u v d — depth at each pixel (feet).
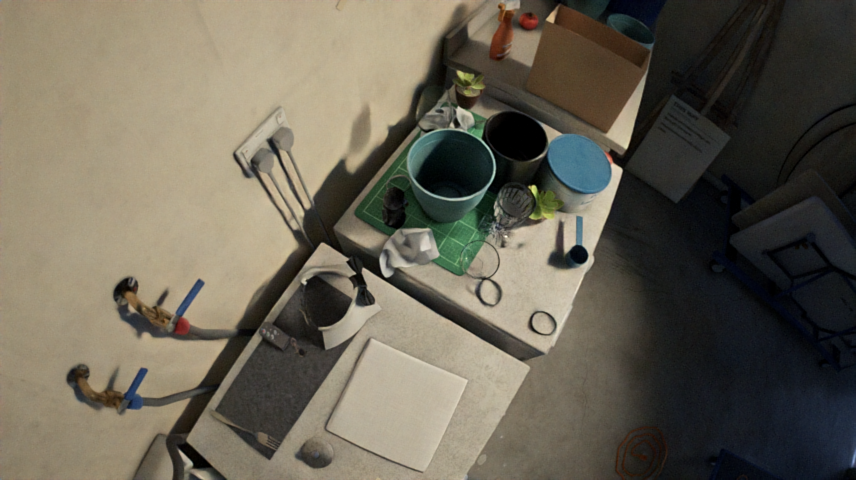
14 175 0.667
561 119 3.276
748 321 5.335
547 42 2.677
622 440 4.635
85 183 1.004
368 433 2.268
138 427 1.882
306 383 2.386
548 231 2.882
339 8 1.787
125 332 1.536
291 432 2.254
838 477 3.359
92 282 1.216
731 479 3.641
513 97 3.402
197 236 1.819
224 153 1.704
